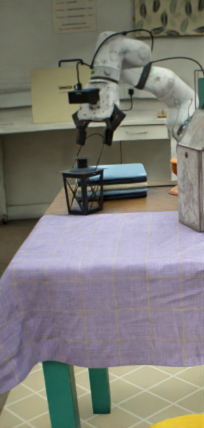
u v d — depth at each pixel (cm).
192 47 423.0
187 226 151.5
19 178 450.7
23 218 460.5
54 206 174.3
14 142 440.7
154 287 129.5
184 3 408.0
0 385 129.6
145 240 142.4
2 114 432.6
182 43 421.6
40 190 455.0
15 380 130.3
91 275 128.0
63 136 441.5
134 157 450.0
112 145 446.0
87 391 233.5
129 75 178.8
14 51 416.4
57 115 383.5
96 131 441.6
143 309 131.5
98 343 133.0
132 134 377.3
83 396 230.2
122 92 428.6
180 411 220.5
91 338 132.5
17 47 415.5
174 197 179.4
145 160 451.3
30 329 133.3
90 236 146.4
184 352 133.6
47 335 135.1
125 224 154.8
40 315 132.6
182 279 129.0
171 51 423.4
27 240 143.6
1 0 401.9
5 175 449.2
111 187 176.6
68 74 374.4
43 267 127.8
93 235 147.1
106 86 160.8
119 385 237.4
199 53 424.8
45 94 378.1
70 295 129.2
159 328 132.6
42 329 134.4
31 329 133.5
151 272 128.5
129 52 163.9
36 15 408.0
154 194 183.4
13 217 459.8
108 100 160.3
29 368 134.4
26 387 236.1
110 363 135.1
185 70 428.9
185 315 131.1
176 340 132.8
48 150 444.5
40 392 232.8
